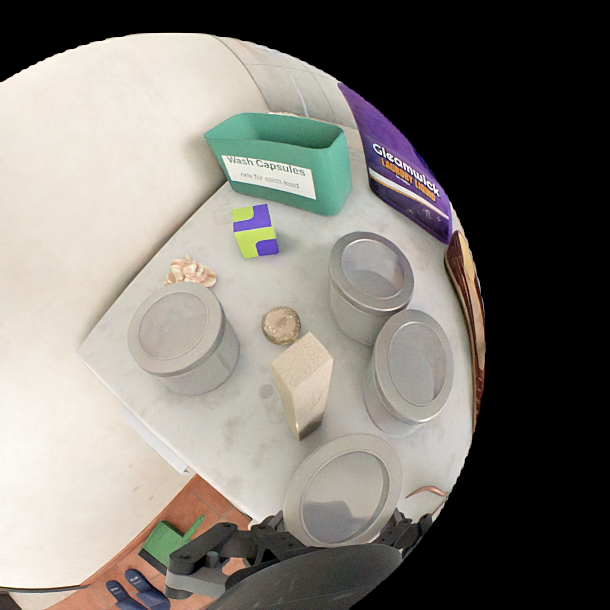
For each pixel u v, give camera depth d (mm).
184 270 286
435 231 182
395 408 133
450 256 152
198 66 263
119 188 334
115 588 889
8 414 371
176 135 338
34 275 317
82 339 412
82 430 495
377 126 132
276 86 317
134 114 279
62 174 273
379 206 252
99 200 325
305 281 260
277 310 249
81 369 435
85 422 491
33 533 526
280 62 207
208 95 318
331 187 236
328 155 198
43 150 238
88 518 653
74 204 306
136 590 883
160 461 750
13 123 187
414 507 119
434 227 178
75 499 575
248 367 250
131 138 301
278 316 245
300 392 109
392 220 236
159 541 971
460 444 106
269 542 102
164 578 879
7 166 220
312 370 103
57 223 304
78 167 281
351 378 204
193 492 1027
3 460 394
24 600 963
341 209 276
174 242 363
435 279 185
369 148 192
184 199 412
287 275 272
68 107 218
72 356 412
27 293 321
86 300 386
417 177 142
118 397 296
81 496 585
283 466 200
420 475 132
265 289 276
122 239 378
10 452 399
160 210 395
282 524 144
